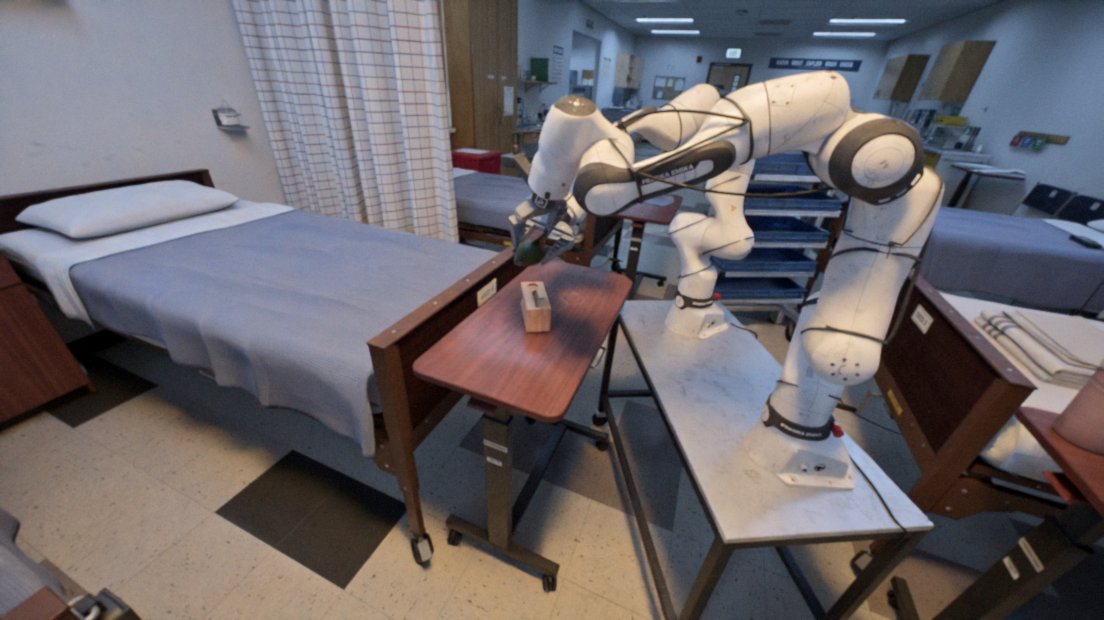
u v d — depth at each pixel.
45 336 1.642
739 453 0.903
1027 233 2.405
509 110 4.396
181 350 1.275
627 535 1.392
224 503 1.416
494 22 3.765
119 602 0.513
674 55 10.641
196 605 1.145
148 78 2.055
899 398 1.340
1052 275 2.189
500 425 0.962
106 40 1.890
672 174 0.616
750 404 1.049
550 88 6.533
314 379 1.054
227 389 1.915
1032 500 1.031
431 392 1.118
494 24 3.772
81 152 1.899
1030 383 0.922
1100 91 3.523
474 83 3.698
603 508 1.477
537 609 1.181
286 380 1.118
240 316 1.168
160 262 1.456
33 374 1.636
